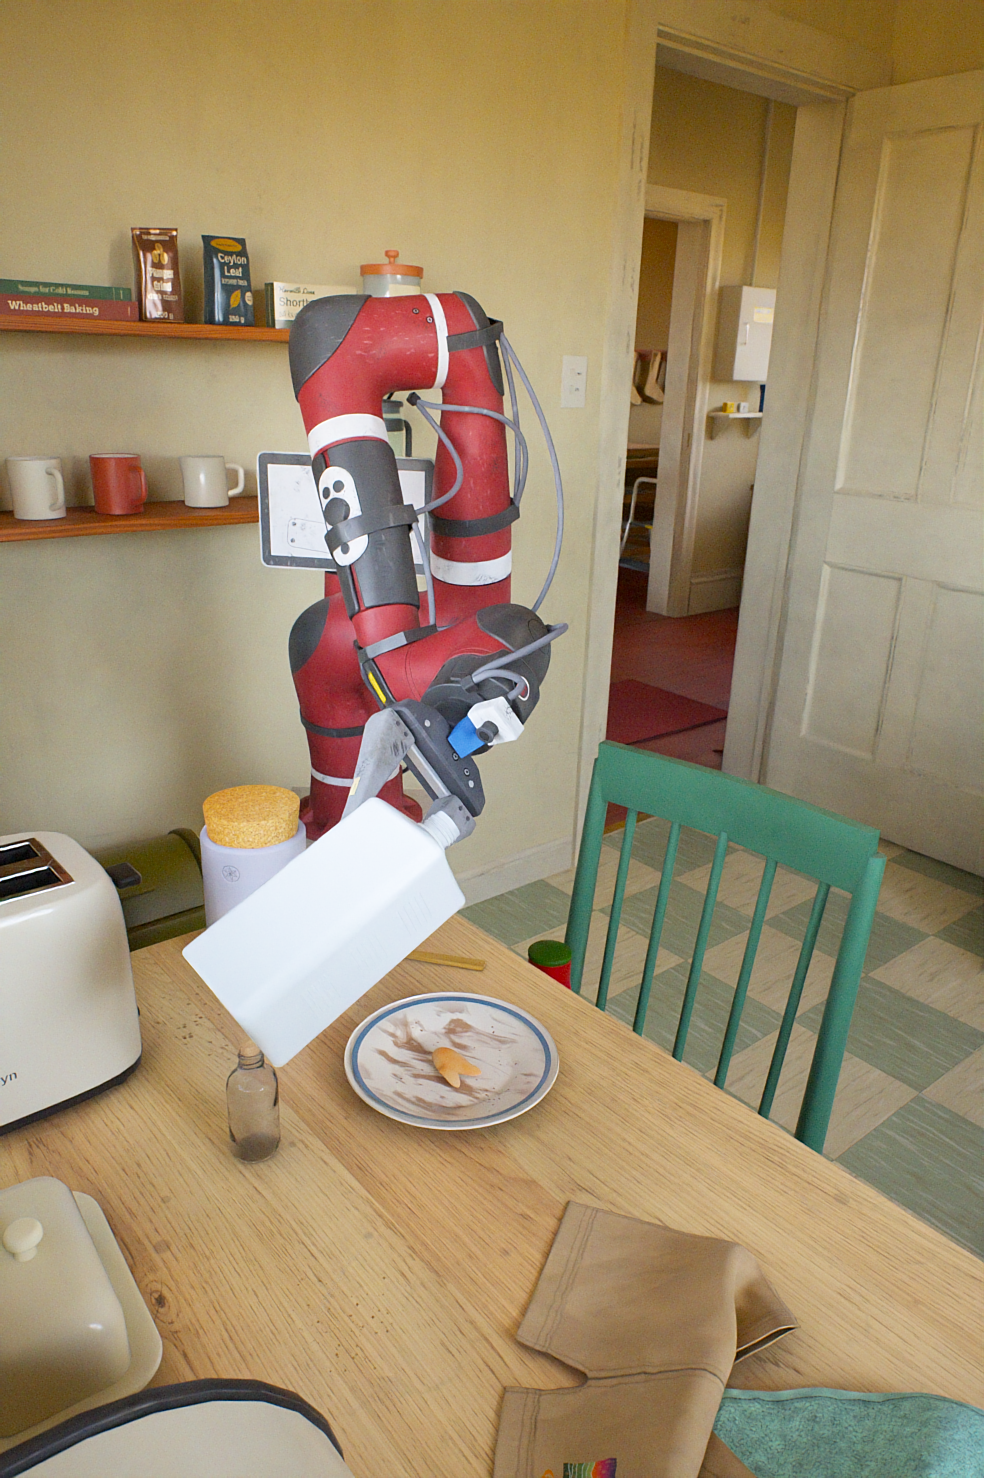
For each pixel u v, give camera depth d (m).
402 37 1.936
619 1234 0.748
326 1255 0.727
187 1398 0.469
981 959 2.520
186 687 2.027
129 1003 0.877
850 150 2.808
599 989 1.386
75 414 1.755
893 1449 0.565
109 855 1.840
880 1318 0.692
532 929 2.592
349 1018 0.989
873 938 2.599
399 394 2.148
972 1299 0.708
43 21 1.568
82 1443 0.433
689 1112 0.878
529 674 0.932
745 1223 0.765
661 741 3.928
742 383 5.714
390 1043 0.939
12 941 0.784
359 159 1.949
